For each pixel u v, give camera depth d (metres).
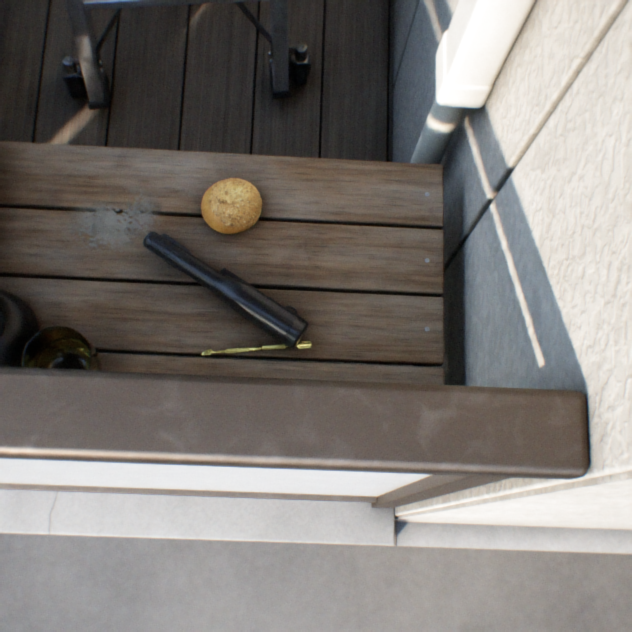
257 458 0.669
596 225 0.700
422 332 1.124
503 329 0.966
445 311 1.294
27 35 2.009
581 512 1.181
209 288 1.098
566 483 0.763
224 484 1.420
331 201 1.161
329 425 0.677
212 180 1.159
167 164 1.161
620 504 0.958
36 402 0.669
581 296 0.727
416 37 1.703
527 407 0.690
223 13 2.051
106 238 1.131
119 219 1.138
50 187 1.144
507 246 0.965
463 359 1.159
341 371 1.106
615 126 0.670
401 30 1.927
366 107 2.012
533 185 0.878
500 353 0.974
